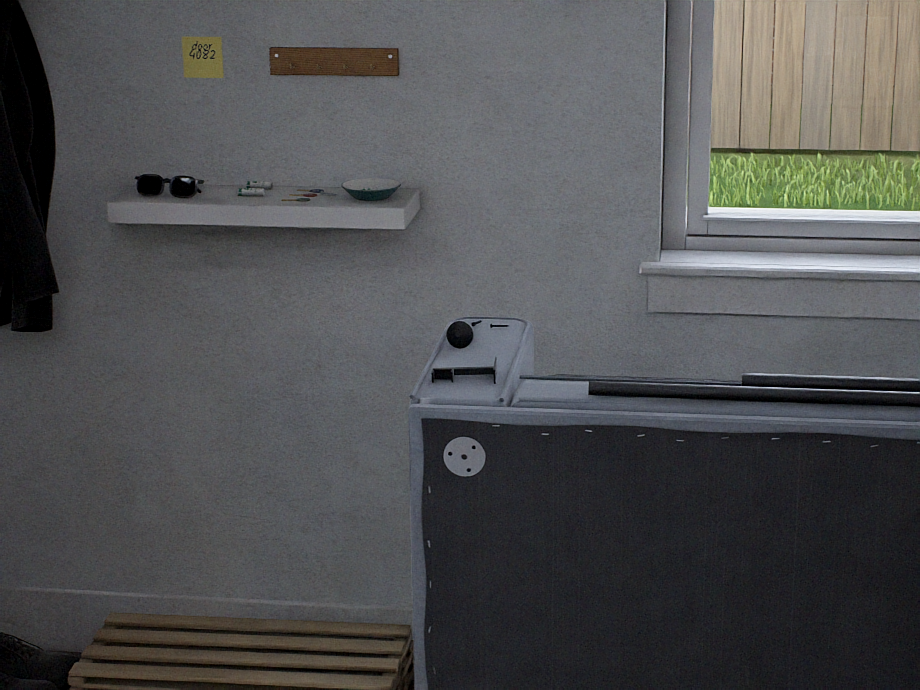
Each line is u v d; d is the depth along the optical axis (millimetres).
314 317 3356
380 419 3398
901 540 2468
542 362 3316
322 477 3453
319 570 3514
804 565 2499
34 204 3283
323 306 3346
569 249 3244
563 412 2489
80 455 3515
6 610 3629
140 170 3318
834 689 2550
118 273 3387
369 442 3416
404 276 3305
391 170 3248
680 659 2570
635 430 2476
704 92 3223
